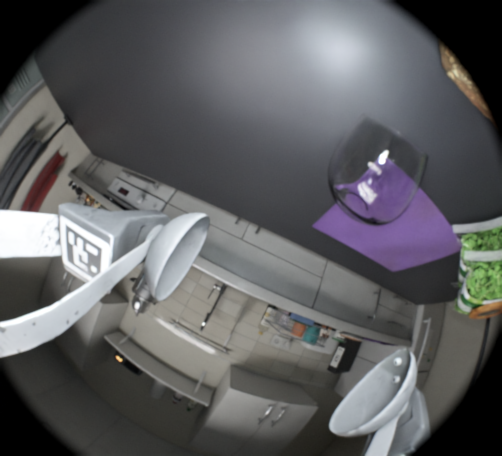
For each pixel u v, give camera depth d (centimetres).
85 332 61.8
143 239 5.4
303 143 17.7
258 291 55.8
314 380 88.0
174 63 12.2
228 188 35.8
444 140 5.2
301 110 13.8
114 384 71.5
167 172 41.6
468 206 6.1
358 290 61.0
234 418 53.5
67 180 73.9
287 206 31.5
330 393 82.0
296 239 42.3
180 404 75.4
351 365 80.8
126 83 15.8
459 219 8.4
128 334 89.4
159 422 62.9
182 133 25.1
